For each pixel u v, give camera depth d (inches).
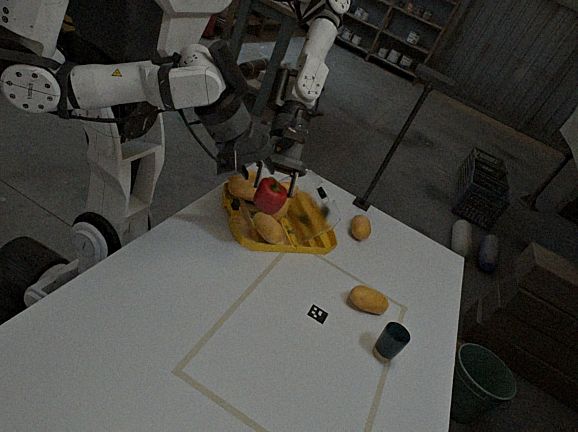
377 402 34.74
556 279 77.97
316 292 42.62
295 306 39.98
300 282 42.94
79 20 30.56
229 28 203.55
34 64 24.50
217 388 30.59
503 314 84.81
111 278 34.85
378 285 47.32
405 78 296.23
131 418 26.91
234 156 31.04
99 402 26.98
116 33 29.49
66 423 25.40
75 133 99.31
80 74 27.05
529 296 80.31
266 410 30.63
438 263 55.91
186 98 28.25
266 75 139.51
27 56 24.25
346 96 207.16
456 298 50.94
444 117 246.50
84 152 94.79
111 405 27.09
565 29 263.11
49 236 72.59
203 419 28.49
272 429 29.68
